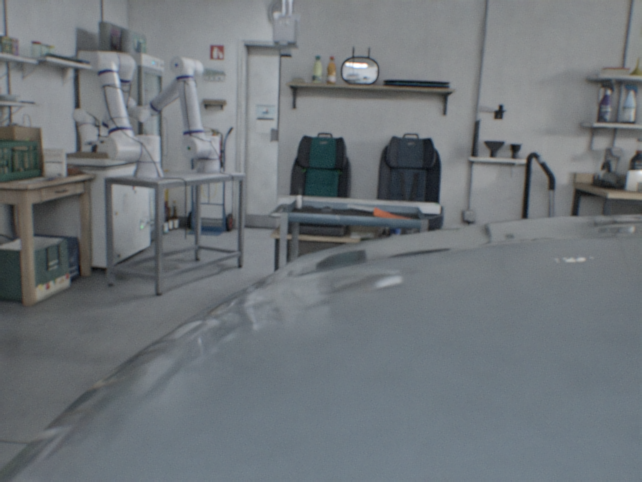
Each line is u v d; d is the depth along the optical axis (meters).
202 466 0.432
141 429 0.518
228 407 0.517
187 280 4.524
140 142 4.019
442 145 4.042
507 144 4.008
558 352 0.514
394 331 0.621
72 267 4.324
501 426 0.412
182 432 0.491
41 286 3.848
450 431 0.415
